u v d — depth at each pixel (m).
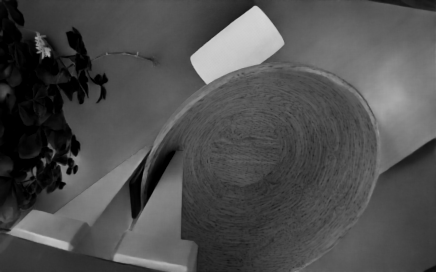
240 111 0.149
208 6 0.244
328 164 0.158
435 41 0.270
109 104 0.286
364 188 0.140
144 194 0.107
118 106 0.288
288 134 0.162
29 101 0.153
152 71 0.272
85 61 0.196
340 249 2.212
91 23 0.242
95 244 0.078
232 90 0.129
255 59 0.230
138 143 0.313
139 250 0.065
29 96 0.164
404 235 2.224
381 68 0.284
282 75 0.120
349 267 2.395
